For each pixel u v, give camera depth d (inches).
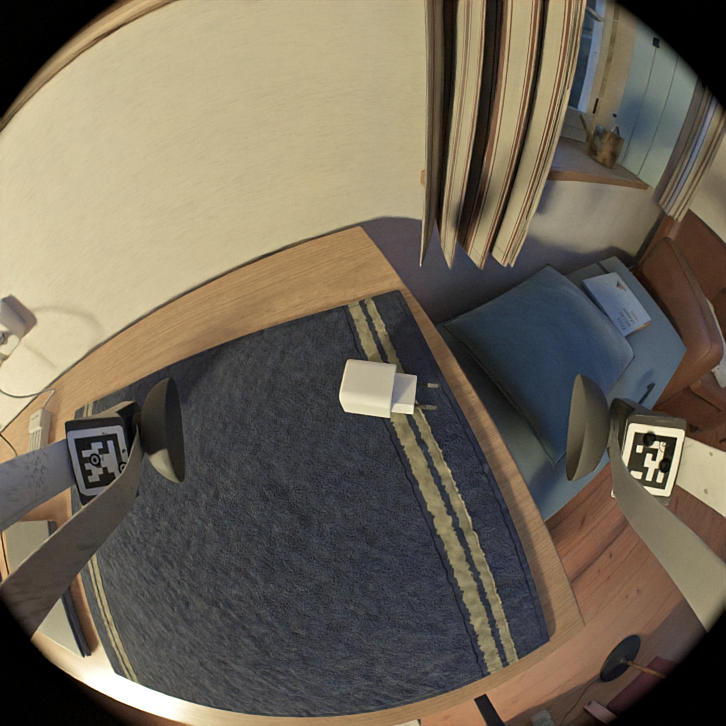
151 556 6.44
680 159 11.57
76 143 4.09
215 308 12.30
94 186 6.36
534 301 18.47
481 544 6.72
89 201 6.70
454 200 8.74
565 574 5.69
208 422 9.25
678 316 23.39
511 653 4.36
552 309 17.70
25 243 5.09
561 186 18.23
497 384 18.07
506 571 6.12
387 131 11.16
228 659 4.56
